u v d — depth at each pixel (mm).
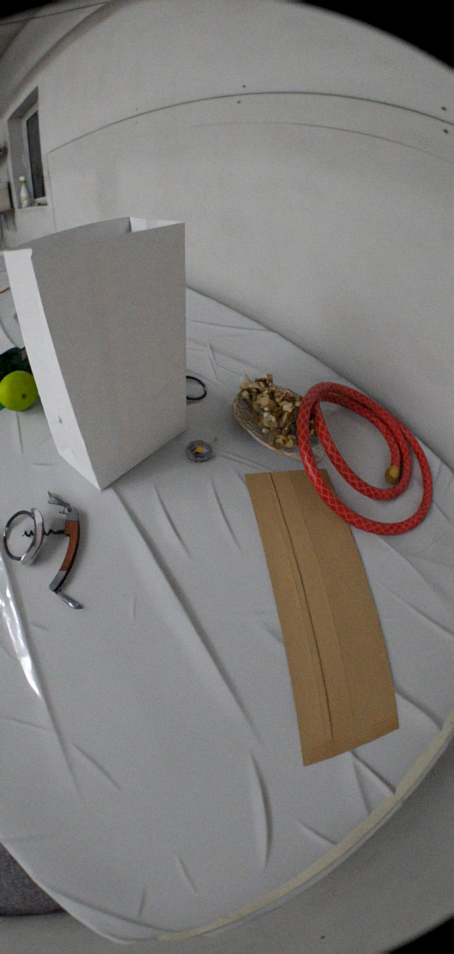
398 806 168
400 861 162
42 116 612
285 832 170
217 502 383
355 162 242
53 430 376
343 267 406
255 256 539
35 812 175
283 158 324
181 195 560
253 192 427
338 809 177
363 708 240
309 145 269
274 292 563
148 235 198
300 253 455
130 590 322
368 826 156
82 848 157
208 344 586
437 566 328
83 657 281
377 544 350
